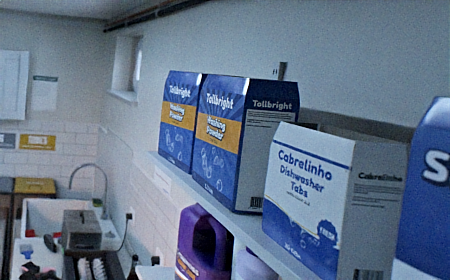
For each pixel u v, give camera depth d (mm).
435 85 634
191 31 1529
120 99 2435
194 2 1427
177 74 979
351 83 779
